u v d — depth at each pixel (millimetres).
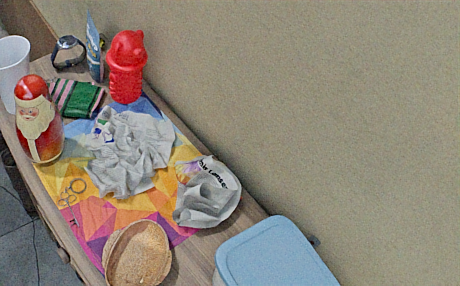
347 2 371
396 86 376
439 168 376
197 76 648
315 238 607
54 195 582
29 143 533
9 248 1228
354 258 558
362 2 358
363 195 487
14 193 1359
